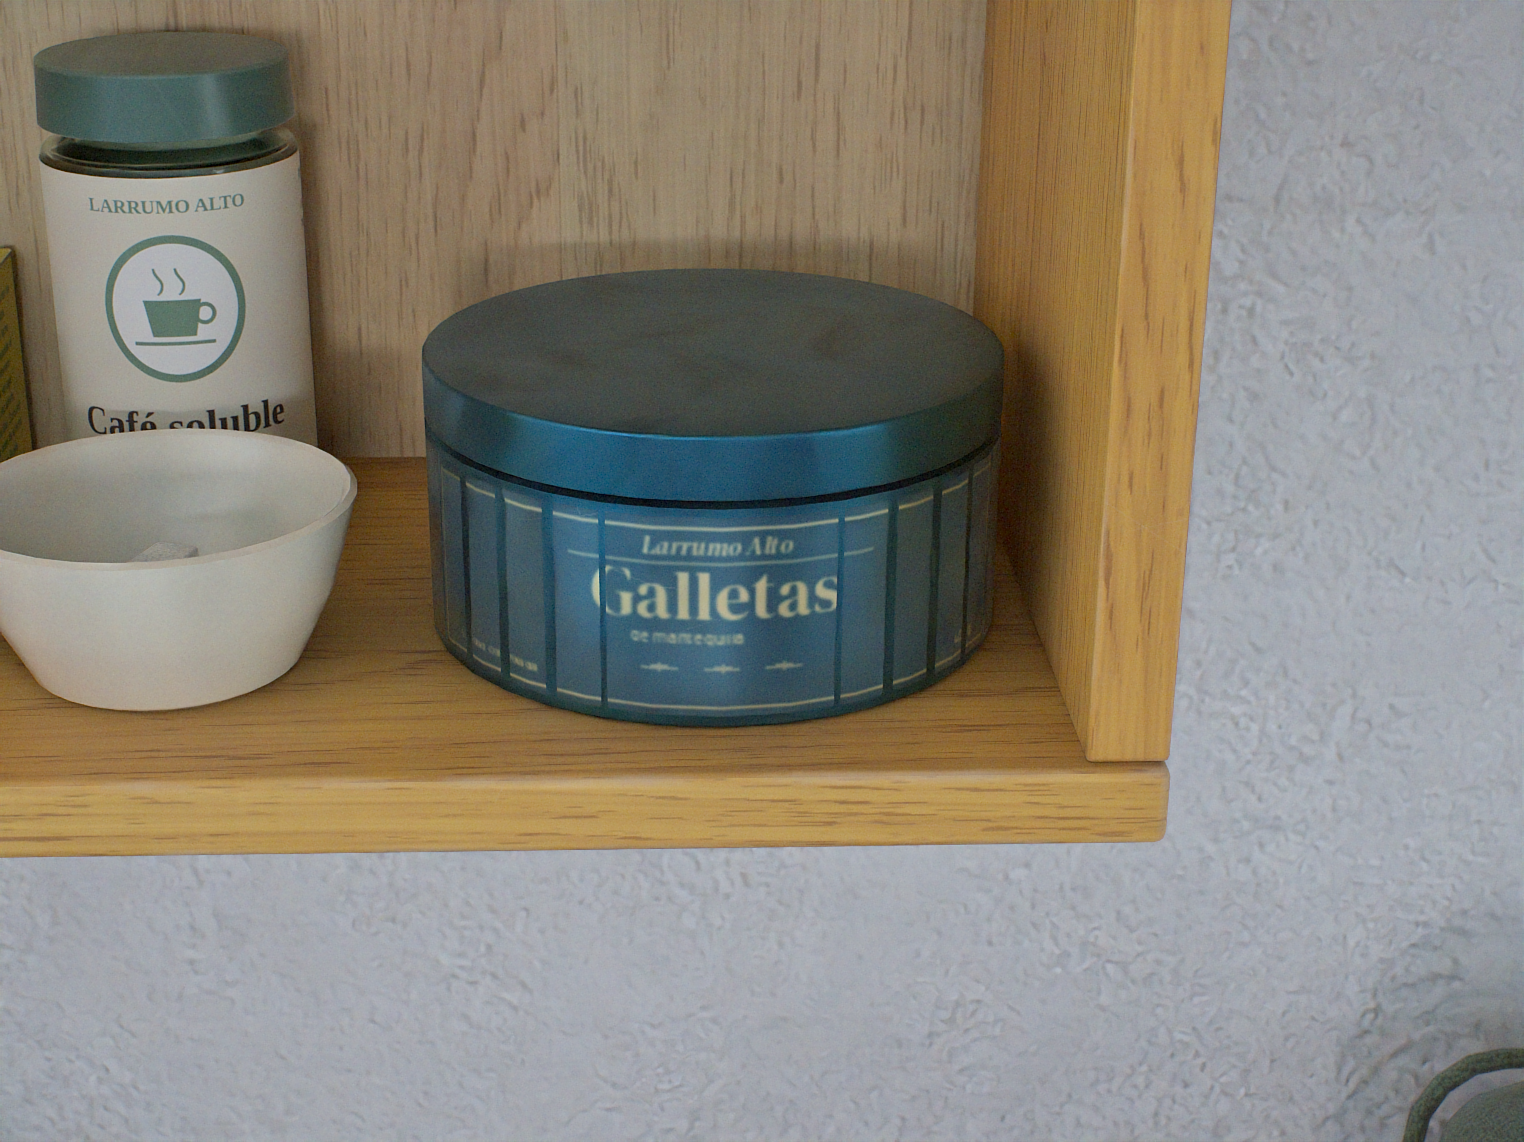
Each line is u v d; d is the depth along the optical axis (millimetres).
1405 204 748
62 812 547
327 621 633
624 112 718
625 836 556
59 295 660
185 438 635
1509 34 729
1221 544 789
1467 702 815
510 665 587
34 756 558
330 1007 840
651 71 713
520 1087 856
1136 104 501
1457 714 816
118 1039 842
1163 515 536
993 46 697
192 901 822
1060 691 596
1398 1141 882
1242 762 820
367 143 718
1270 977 853
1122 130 510
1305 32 726
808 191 729
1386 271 756
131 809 548
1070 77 572
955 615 596
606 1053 853
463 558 591
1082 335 559
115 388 657
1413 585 797
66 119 633
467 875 823
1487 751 822
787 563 559
